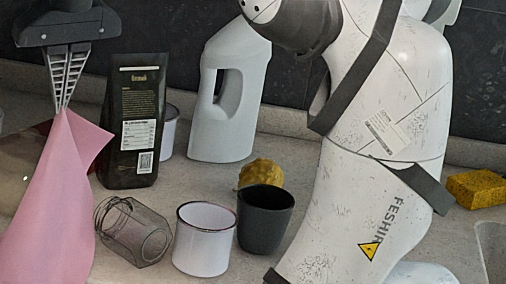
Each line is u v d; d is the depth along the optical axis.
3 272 1.692
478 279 1.920
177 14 2.228
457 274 1.924
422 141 1.101
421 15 1.177
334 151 1.124
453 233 2.046
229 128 2.118
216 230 1.759
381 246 1.128
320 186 1.146
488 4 2.192
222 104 2.121
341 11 1.091
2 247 1.694
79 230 1.769
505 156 2.280
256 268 1.841
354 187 1.115
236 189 2.063
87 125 1.721
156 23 2.237
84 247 1.771
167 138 2.094
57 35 1.598
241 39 2.058
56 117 1.696
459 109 2.270
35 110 2.216
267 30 1.108
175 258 1.798
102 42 2.256
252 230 1.849
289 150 2.237
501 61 2.231
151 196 1.993
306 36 1.097
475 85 2.251
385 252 1.130
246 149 2.166
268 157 2.196
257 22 1.114
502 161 2.284
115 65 1.929
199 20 2.230
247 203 1.836
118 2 2.225
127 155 1.971
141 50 2.258
